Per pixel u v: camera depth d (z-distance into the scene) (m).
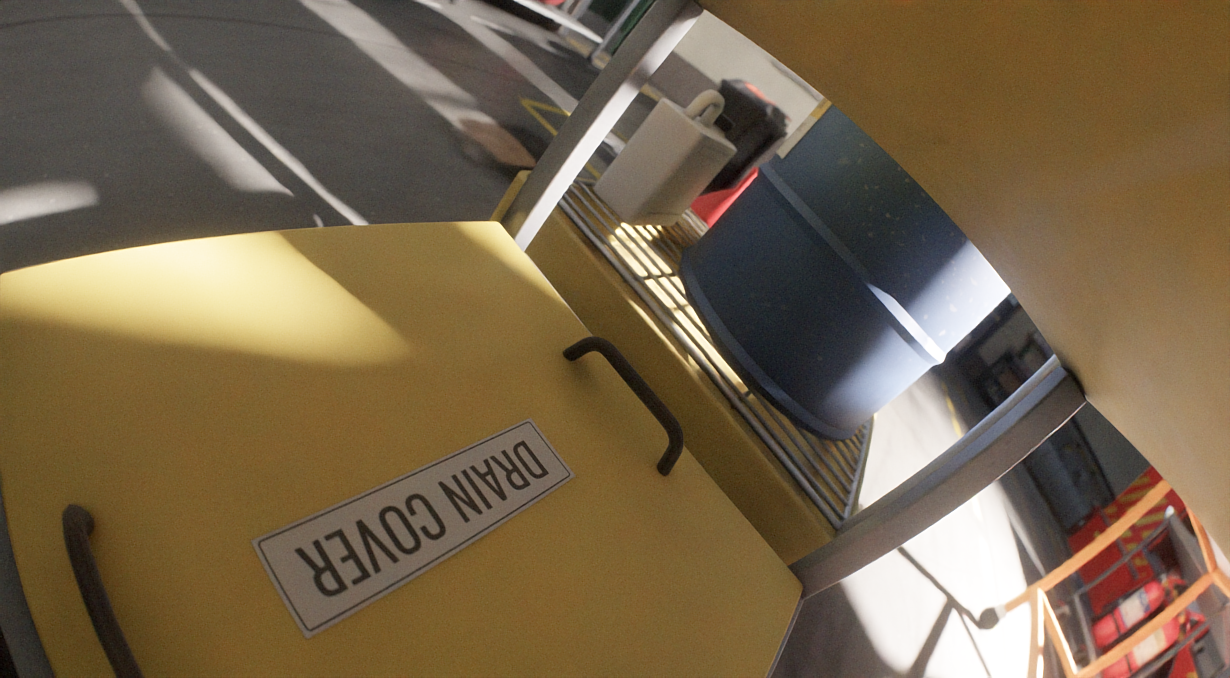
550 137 1.288
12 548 0.062
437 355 0.313
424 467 0.251
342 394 0.246
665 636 0.265
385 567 0.198
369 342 0.283
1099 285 0.108
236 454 0.181
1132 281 0.080
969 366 6.717
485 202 0.818
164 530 0.133
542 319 0.415
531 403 0.339
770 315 0.541
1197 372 0.059
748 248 0.564
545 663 0.211
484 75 1.368
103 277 0.166
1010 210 0.155
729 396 0.524
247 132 0.533
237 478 0.175
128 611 0.098
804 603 0.600
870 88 0.200
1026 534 2.274
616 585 0.273
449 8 1.894
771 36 0.276
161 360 0.175
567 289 0.589
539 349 0.385
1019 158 0.107
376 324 0.296
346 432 0.233
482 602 0.217
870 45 0.143
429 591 0.204
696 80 4.287
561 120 1.484
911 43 0.110
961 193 0.215
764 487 0.496
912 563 0.900
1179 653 1.038
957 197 0.231
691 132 0.596
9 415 0.087
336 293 0.289
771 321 0.541
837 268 0.489
